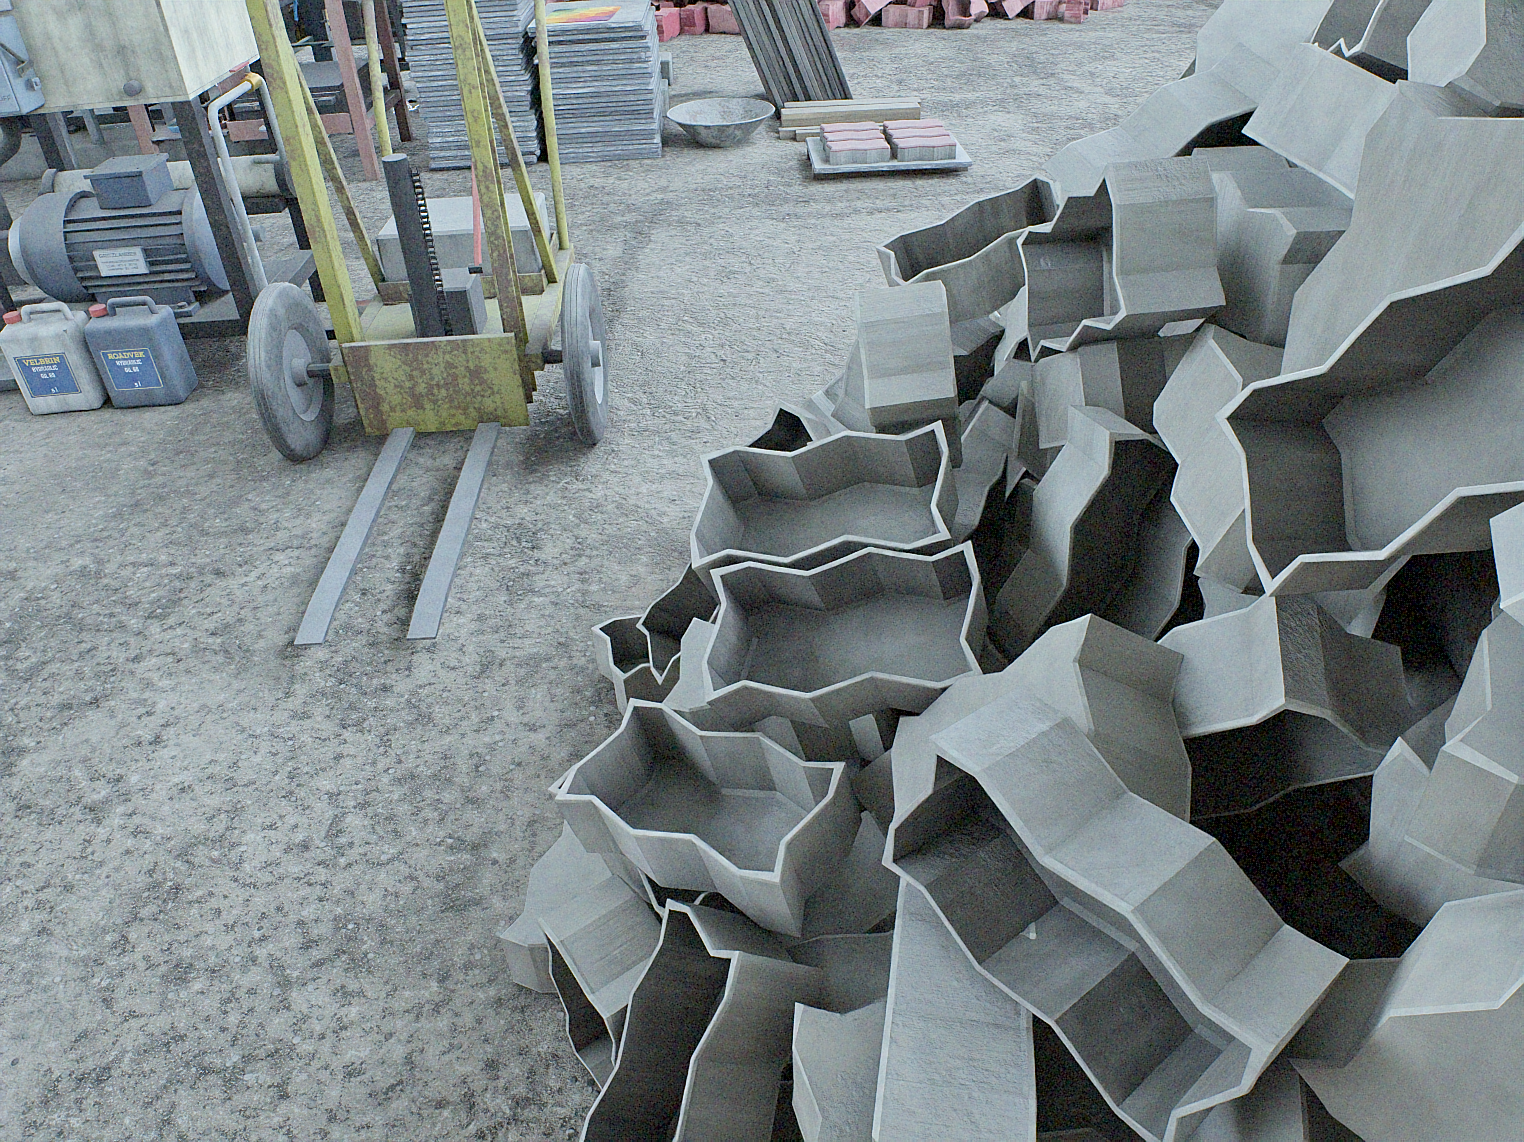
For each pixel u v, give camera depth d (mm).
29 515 2329
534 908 1325
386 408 2401
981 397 1788
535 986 1339
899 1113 674
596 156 4372
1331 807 891
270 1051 1287
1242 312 1094
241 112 4163
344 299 2271
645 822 1165
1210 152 1191
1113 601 1198
